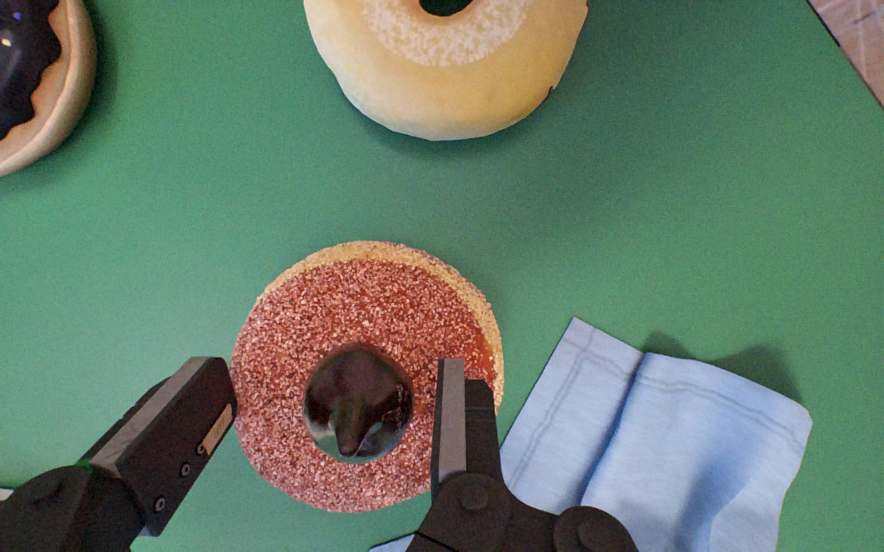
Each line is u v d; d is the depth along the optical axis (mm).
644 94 159
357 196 163
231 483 173
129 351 169
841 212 161
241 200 164
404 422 105
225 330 168
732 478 150
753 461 147
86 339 169
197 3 158
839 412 168
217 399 111
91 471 83
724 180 161
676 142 160
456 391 97
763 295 164
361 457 102
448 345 120
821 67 157
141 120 162
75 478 76
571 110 159
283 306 118
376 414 98
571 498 170
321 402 99
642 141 160
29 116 138
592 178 161
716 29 156
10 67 130
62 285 167
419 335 117
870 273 163
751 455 147
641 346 166
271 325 118
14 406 171
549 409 167
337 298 116
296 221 164
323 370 102
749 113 159
